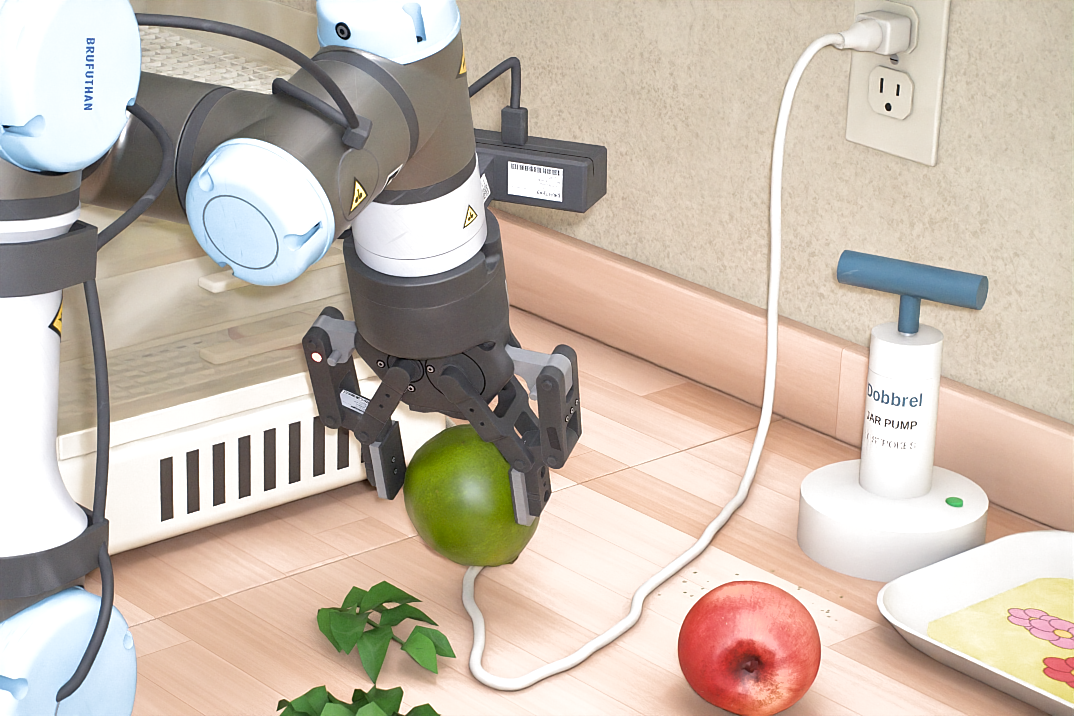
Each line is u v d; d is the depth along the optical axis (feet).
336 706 4.264
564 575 4.926
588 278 6.035
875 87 5.322
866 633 4.744
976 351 5.307
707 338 5.788
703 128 5.746
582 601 4.828
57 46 3.204
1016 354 5.233
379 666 4.517
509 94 6.193
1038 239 5.134
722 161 5.724
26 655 3.360
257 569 4.909
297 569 4.915
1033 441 5.172
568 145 4.449
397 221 4.176
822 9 5.423
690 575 4.942
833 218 5.519
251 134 3.851
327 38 4.032
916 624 4.743
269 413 4.999
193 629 4.678
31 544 3.388
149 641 4.631
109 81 3.306
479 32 6.227
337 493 5.237
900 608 4.765
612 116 5.950
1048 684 4.561
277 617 4.731
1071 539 5.005
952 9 5.174
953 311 5.330
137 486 4.840
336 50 4.006
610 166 5.989
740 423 5.637
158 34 5.675
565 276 6.092
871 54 5.322
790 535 5.120
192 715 4.391
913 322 4.929
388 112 3.956
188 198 3.860
